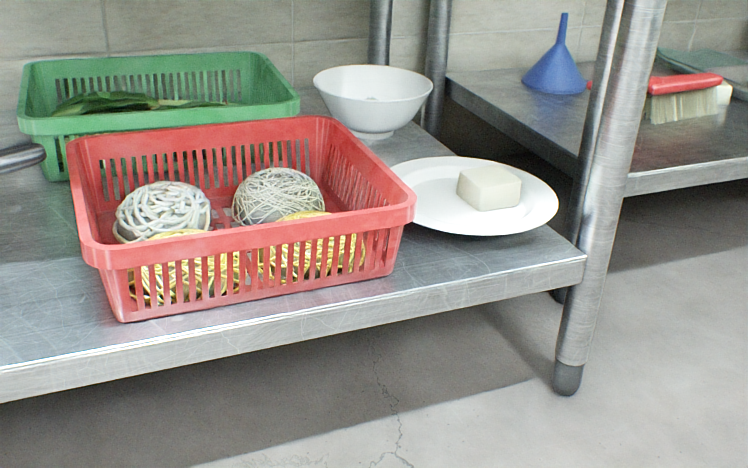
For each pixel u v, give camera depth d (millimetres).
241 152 957
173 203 772
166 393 877
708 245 1266
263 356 946
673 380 942
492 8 1410
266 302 695
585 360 879
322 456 801
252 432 827
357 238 697
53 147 871
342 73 1126
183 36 1213
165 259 618
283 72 1306
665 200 1418
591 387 923
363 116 1019
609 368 957
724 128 1185
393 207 689
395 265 765
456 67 1436
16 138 1014
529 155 1586
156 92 1236
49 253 754
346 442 821
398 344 981
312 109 1174
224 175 939
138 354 639
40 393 619
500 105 1234
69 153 763
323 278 710
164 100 1076
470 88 1309
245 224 813
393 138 1079
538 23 1464
